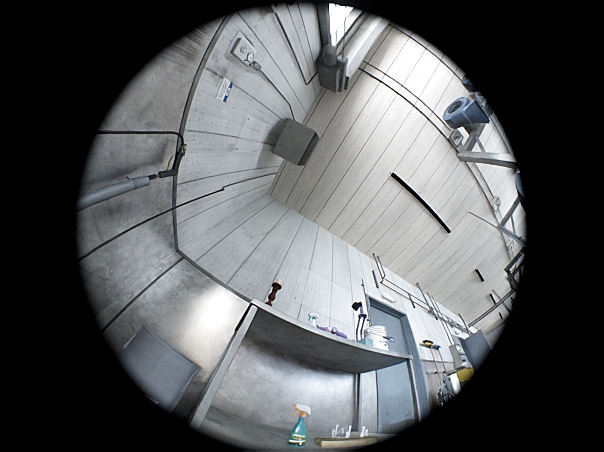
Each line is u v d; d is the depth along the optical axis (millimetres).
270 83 987
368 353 705
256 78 812
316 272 2041
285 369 875
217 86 605
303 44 821
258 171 2109
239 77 682
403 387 1085
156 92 325
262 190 2823
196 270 1160
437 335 2124
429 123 1806
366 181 2693
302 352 860
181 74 362
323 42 938
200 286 1074
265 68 790
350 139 2394
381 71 1577
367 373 1060
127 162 398
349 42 1153
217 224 1762
